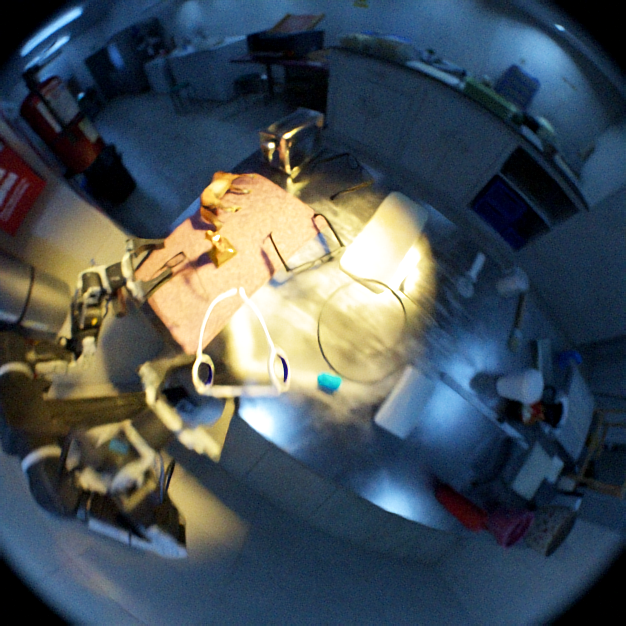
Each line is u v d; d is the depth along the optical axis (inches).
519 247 55.54
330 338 19.26
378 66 35.09
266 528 32.98
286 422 17.57
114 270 13.29
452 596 17.46
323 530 41.14
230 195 22.68
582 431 15.01
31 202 8.45
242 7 34.82
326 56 46.75
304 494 44.15
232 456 46.29
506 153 34.11
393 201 22.72
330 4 29.10
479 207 59.93
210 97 79.96
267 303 19.93
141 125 81.82
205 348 18.92
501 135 31.17
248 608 11.02
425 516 14.85
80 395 26.81
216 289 20.01
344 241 21.43
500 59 20.59
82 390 28.26
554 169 25.14
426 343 19.19
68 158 11.58
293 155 23.82
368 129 58.62
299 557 27.86
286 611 12.46
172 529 7.26
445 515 14.67
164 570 11.09
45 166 8.49
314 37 39.96
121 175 56.08
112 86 102.39
